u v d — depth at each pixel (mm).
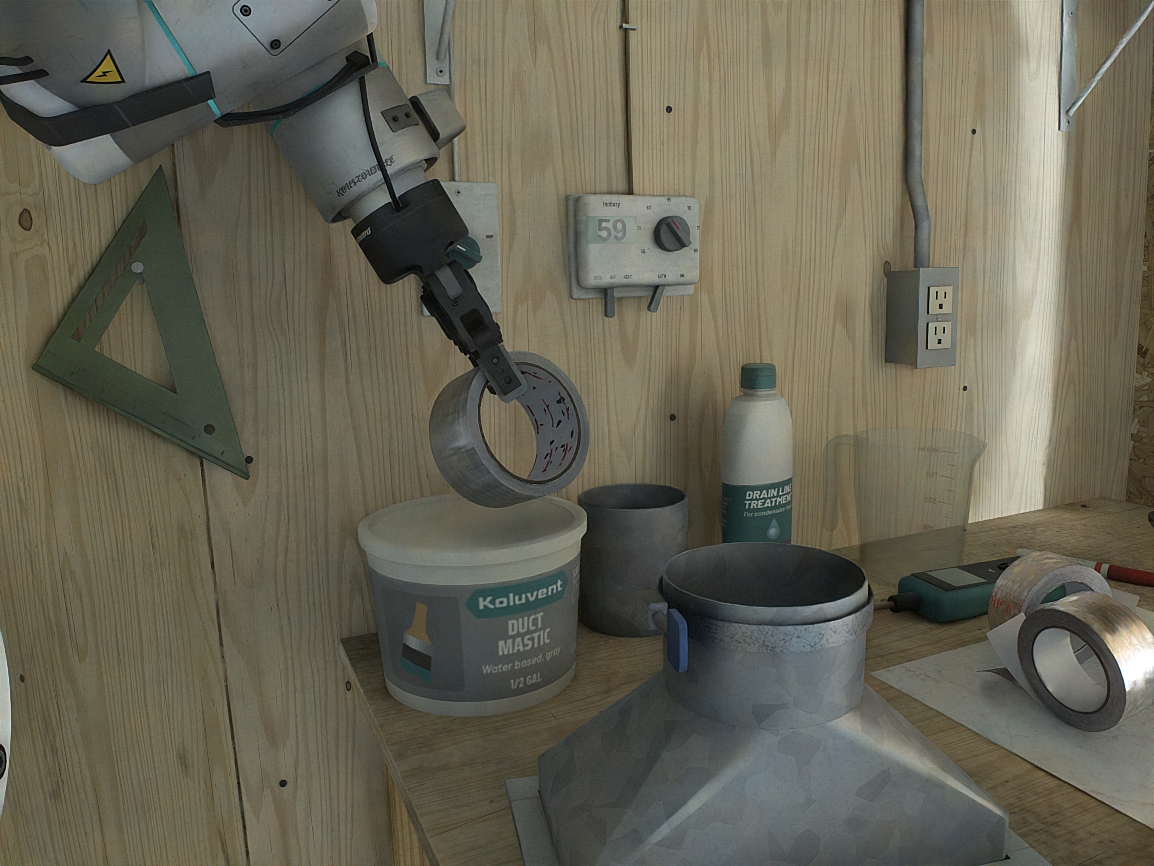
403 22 728
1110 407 1163
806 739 420
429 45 735
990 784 523
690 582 502
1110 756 543
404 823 792
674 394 885
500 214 786
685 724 436
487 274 781
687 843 407
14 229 637
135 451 694
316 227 725
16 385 653
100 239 662
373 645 765
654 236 816
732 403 834
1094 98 1068
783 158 896
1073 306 1104
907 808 429
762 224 897
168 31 469
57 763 702
